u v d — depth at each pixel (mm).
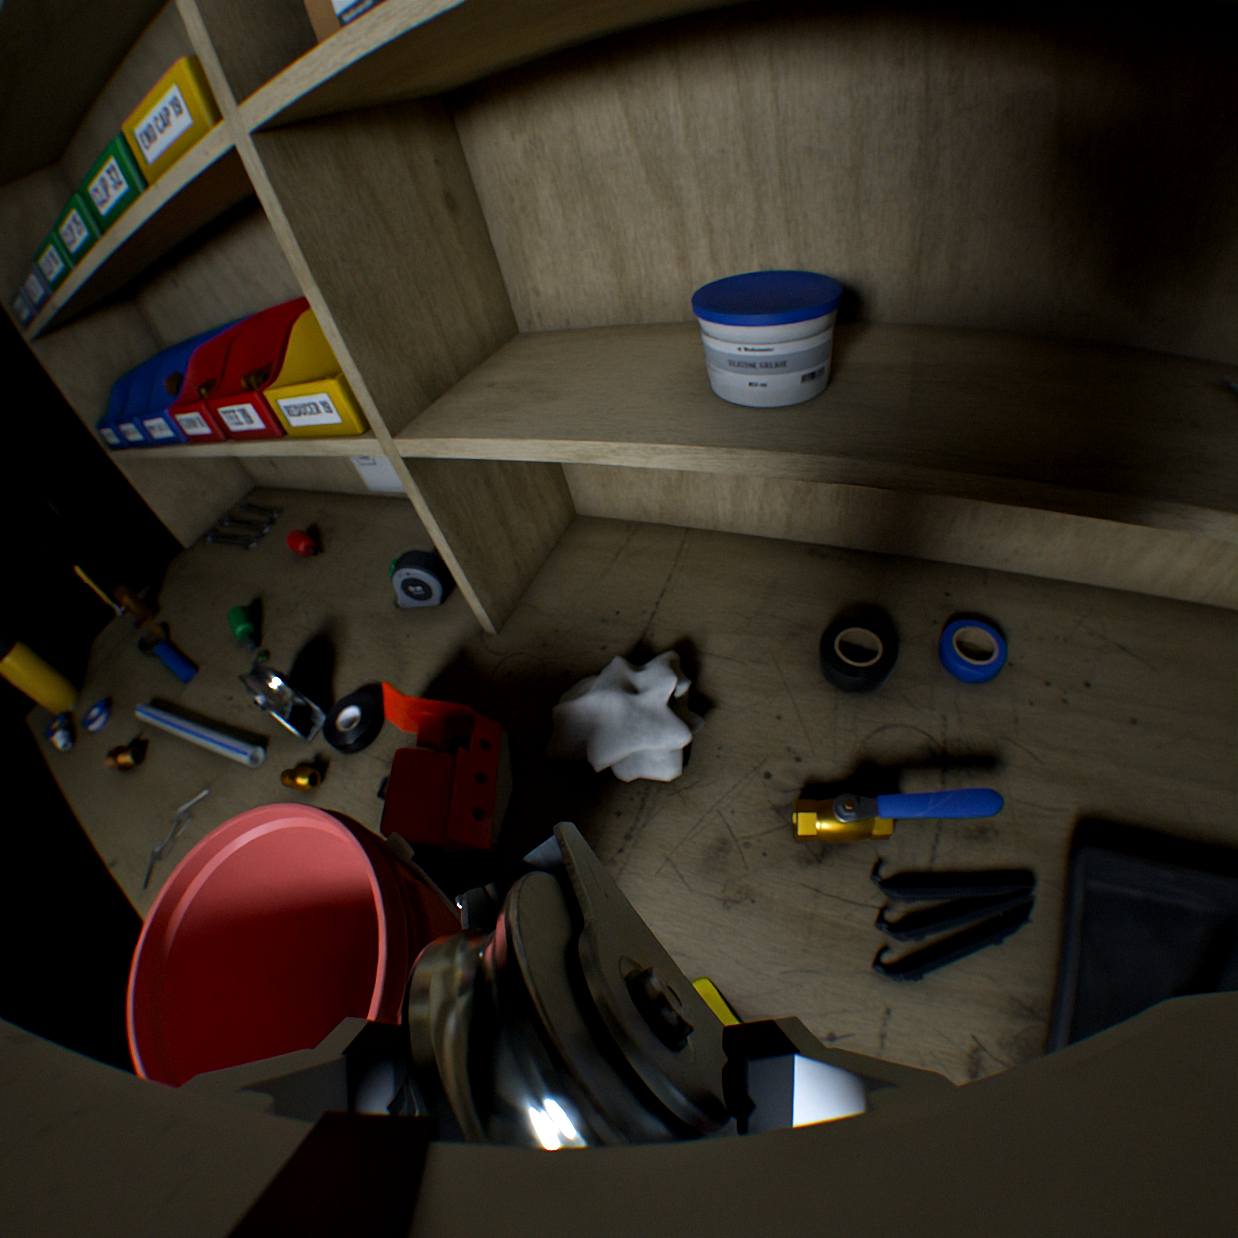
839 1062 65
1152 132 199
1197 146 188
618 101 334
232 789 506
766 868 361
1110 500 208
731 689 478
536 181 406
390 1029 76
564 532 693
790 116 301
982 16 204
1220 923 225
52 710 653
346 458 846
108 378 749
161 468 879
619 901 132
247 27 212
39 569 3641
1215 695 335
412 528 788
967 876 317
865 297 375
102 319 712
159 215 335
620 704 431
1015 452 240
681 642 529
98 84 410
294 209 286
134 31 348
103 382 743
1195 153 191
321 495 954
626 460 329
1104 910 266
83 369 704
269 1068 56
